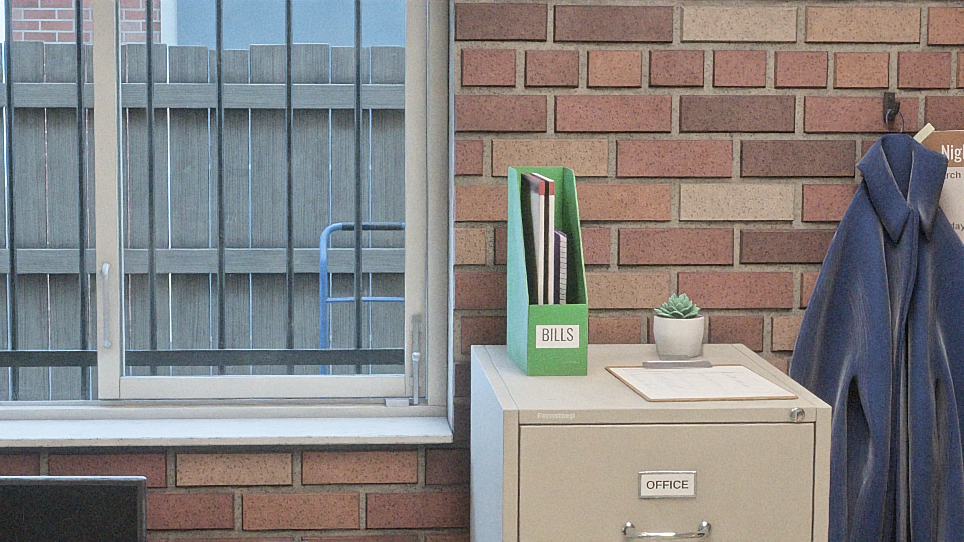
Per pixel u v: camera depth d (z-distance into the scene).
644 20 3.448
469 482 3.513
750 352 3.404
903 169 3.462
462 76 3.438
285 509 3.494
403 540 3.516
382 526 3.509
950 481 3.465
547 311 3.134
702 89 3.476
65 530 3.243
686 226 3.501
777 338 3.528
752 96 3.481
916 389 3.426
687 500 2.891
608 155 3.476
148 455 3.465
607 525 2.886
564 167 3.351
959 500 3.463
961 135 3.509
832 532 3.447
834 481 3.449
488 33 3.432
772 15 3.465
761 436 2.889
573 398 2.947
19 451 3.455
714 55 3.467
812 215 3.508
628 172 3.475
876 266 3.429
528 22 3.435
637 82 3.459
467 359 3.497
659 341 3.344
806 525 2.909
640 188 3.479
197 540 3.490
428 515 3.514
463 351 3.486
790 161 3.493
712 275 3.506
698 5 3.460
